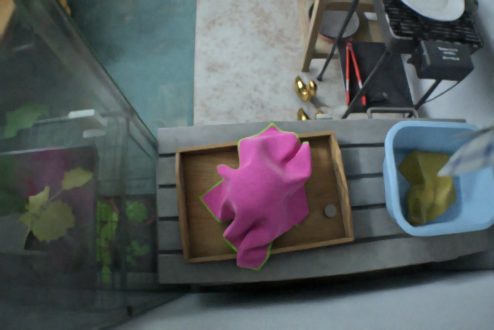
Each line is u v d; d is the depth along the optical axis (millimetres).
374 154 910
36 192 671
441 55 719
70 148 657
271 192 734
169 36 1623
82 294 619
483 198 796
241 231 785
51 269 548
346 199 814
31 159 684
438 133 824
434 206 844
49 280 553
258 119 1512
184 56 1590
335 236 843
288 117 1517
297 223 844
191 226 844
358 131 926
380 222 862
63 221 495
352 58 1246
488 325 333
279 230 783
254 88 1552
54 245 559
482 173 803
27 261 549
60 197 670
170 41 1614
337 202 865
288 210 817
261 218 760
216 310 794
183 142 910
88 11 1679
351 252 841
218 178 877
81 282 625
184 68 1572
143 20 1653
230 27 1644
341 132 924
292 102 1537
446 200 826
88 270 632
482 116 926
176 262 828
